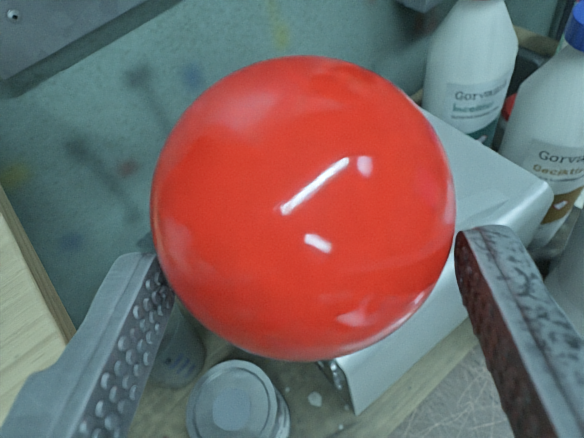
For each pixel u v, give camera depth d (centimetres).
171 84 38.1
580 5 29.3
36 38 28.1
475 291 8.8
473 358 41.3
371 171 7.1
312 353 8.4
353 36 49.7
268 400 35.1
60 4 27.9
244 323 7.9
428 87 43.0
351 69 8.3
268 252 7.0
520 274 8.1
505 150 38.8
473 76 38.6
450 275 29.5
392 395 40.8
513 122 36.4
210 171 7.4
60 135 34.4
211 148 7.5
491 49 37.2
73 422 6.9
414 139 7.8
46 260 40.4
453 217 8.6
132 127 38.1
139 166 41.0
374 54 54.1
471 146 35.1
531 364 6.6
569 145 33.3
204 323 8.8
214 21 37.3
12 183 34.1
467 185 33.0
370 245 7.1
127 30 33.0
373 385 34.2
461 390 39.9
